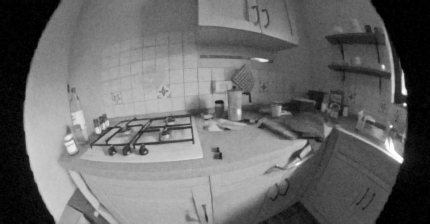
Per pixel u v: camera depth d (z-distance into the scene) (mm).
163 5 602
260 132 540
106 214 358
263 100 999
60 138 371
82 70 530
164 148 414
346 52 536
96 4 337
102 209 325
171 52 730
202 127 627
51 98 265
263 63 919
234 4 471
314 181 624
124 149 326
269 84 973
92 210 356
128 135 509
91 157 279
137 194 330
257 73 921
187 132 561
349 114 640
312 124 487
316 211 505
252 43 744
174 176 308
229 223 539
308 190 663
